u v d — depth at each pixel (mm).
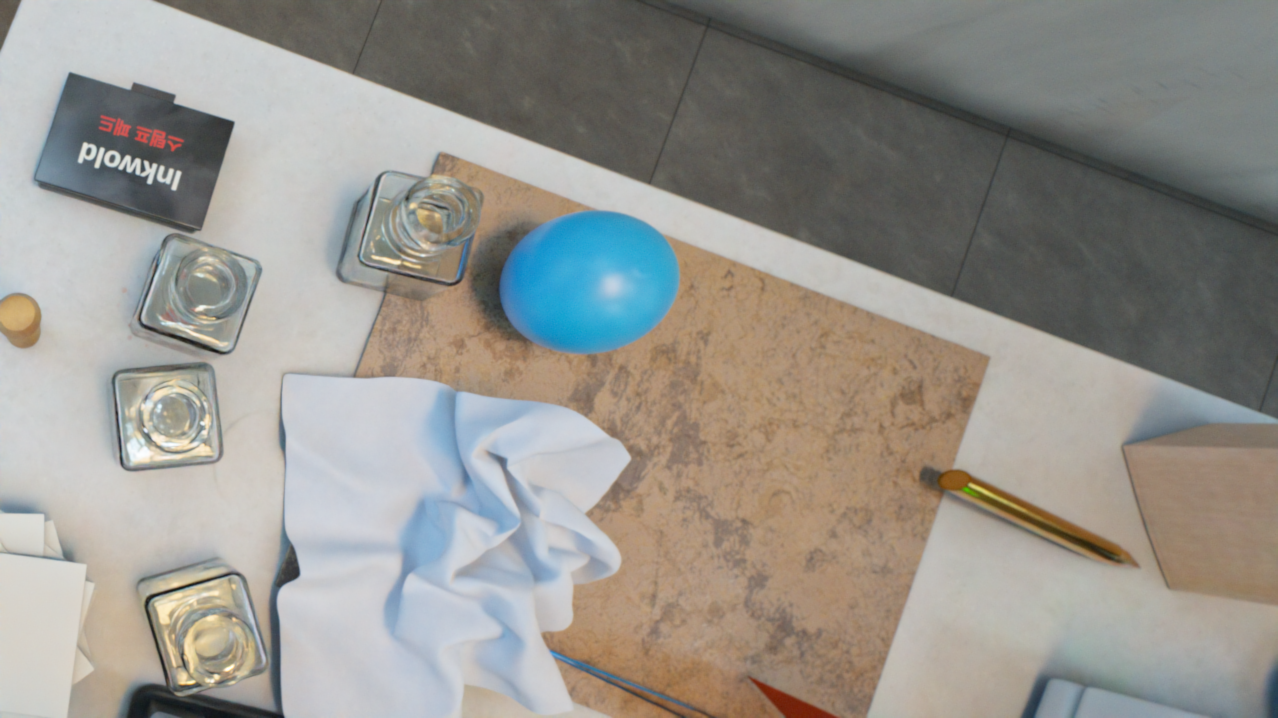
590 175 370
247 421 365
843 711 353
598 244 304
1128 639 357
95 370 367
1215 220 1288
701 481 359
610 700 354
